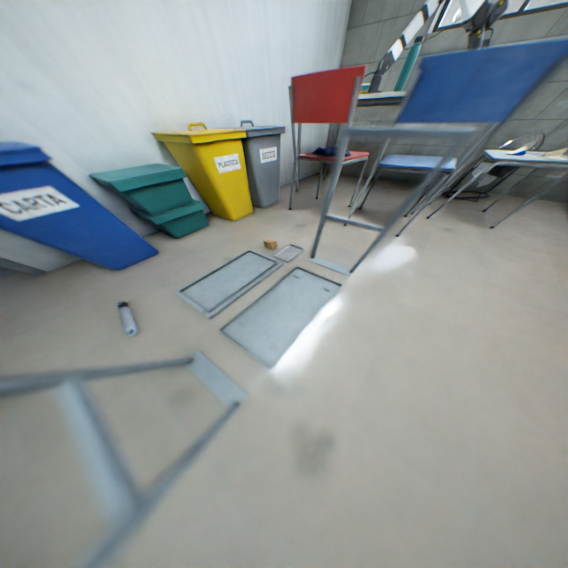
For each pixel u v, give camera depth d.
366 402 0.456
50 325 0.647
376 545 0.305
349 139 1.821
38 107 0.589
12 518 0.333
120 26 0.607
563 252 0.909
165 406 0.458
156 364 0.394
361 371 0.511
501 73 0.451
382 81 1.374
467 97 0.506
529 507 0.331
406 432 0.412
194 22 0.722
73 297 0.747
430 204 1.411
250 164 1.061
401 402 0.454
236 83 0.968
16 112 0.567
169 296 0.740
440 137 0.301
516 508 0.330
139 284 0.798
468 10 0.697
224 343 0.582
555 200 1.406
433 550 0.300
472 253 0.919
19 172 0.470
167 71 0.752
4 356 0.565
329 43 1.231
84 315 0.677
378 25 1.179
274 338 0.579
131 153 0.831
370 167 1.936
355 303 0.693
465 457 0.380
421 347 0.559
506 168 1.223
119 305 0.679
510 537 0.308
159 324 0.641
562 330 0.592
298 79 0.690
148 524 0.325
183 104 0.859
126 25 0.614
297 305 0.677
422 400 0.456
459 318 0.634
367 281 0.782
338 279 0.795
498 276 0.789
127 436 0.416
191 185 1.141
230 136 0.816
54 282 0.819
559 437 0.400
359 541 0.308
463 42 1.071
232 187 1.038
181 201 0.952
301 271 0.823
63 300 0.736
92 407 0.219
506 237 1.026
